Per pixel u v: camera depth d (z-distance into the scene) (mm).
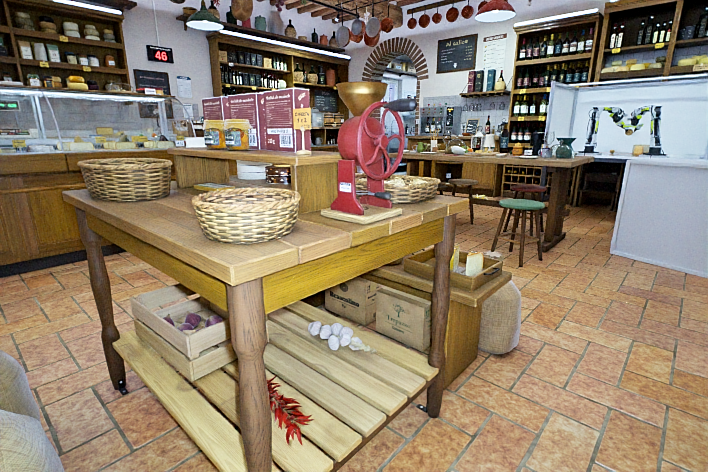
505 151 3656
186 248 663
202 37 5704
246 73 6111
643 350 1727
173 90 5530
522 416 1327
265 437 708
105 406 1379
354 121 819
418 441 1221
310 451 928
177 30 5429
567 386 1483
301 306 1696
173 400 1104
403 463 1140
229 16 5798
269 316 1608
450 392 1450
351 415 1045
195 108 5804
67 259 2848
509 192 5667
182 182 1347
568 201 5152
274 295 687
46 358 1667
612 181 4816
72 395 1434
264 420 698
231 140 1089
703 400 1406
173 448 1194
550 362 1638
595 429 1272
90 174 1080
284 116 1054
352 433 983
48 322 1985
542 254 3073
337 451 928
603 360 1652
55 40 4408
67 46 4543
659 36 4246
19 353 1708
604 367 1603
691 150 4024
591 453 1175
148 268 2764
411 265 1479
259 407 687
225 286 674
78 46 4620
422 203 1057
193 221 846
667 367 1603
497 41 5661
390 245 935
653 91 4152
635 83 4667
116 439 1229
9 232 2534
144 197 1095
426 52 6470
